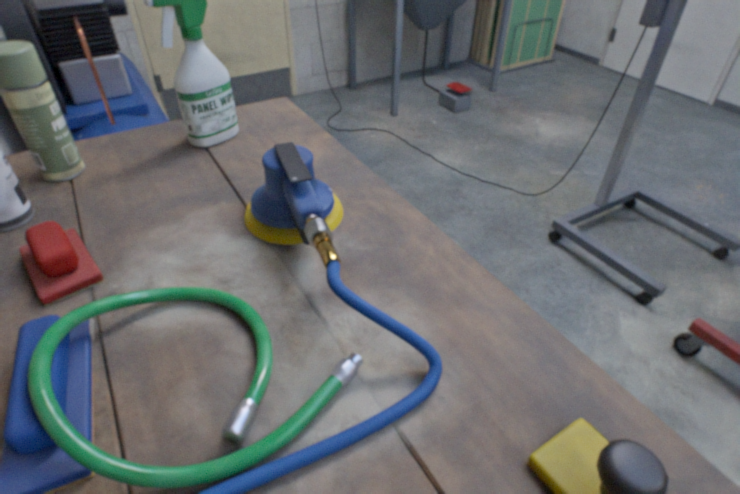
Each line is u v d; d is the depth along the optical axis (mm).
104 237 655
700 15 3106
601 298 1787
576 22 3914
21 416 387
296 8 2999
